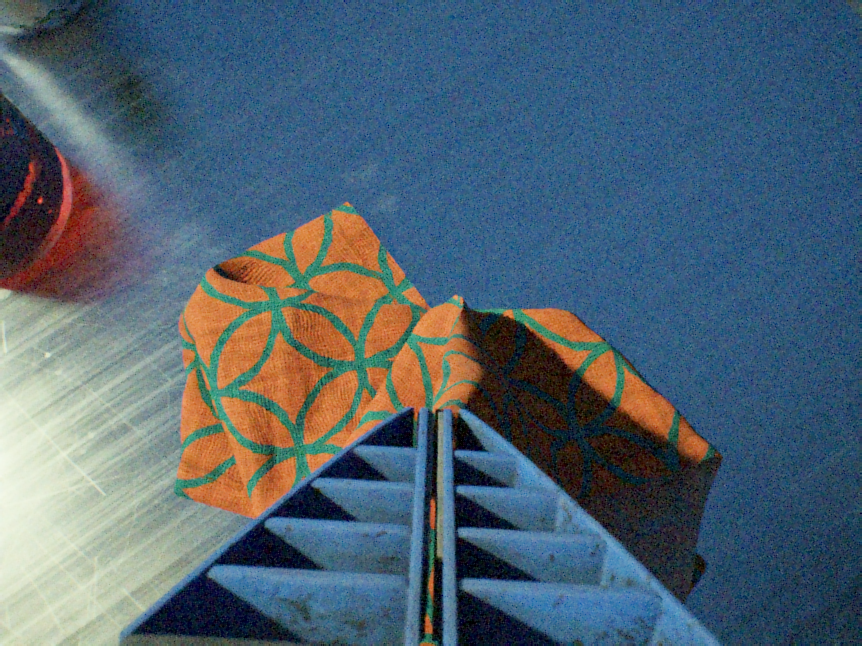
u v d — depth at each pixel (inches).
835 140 11.73
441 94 11.82
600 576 4.60
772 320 11.02
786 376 10.82
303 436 10.13
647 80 11.93
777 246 11.29
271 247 10.89
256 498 9.90
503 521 5.04
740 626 10.00
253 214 11.30
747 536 10.28
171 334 10.84
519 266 11.16
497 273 11.13
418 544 4.39
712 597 10.08
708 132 11.73
